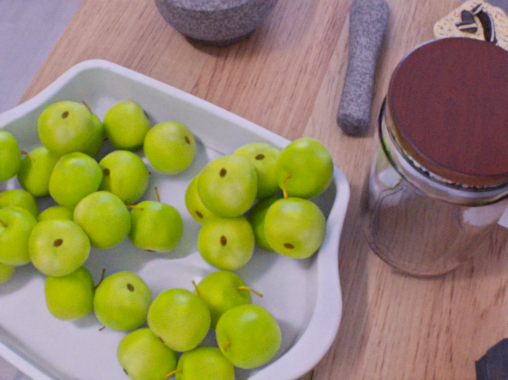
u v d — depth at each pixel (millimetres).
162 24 604
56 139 451
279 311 456
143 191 488
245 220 443
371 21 550
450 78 345
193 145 499
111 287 428
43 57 1758
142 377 404
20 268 479
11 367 456
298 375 389
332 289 413
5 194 466
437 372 440
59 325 456
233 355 391
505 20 537
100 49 594
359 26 550
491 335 450
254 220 457
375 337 455
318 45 582
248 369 434
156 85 499
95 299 432
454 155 323
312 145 429
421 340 452
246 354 385
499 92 339
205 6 510
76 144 460
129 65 583
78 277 434
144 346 406
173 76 574
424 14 596
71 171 445
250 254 443
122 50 592
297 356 392
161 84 499
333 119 544
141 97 520
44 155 479
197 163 519
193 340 393
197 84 568
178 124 494
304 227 409
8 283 473
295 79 565
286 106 552
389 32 586
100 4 623
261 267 473
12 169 461
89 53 593
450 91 341
